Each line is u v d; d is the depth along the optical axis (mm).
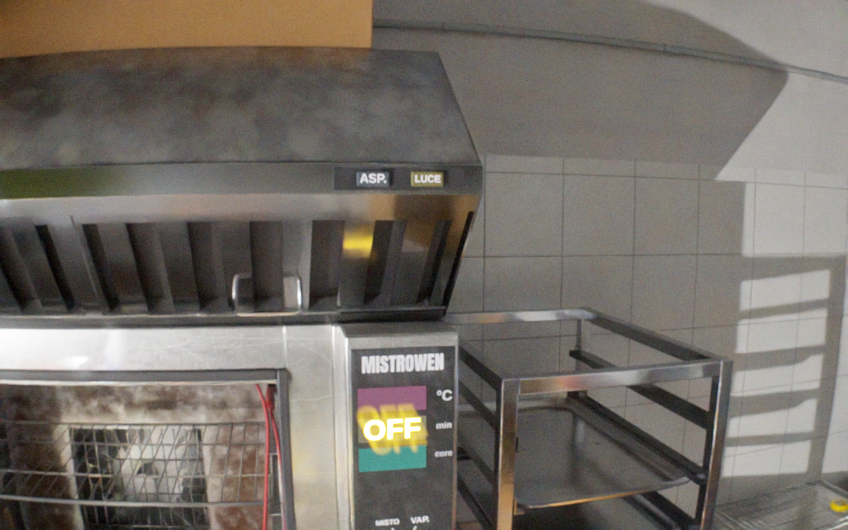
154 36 743
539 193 1660
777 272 1849
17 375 688
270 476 910
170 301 736
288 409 765
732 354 1838
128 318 720
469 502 1190
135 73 699
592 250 1706
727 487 1889
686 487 1851
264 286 748
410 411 739
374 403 728
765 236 1827
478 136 1612
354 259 707
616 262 1724
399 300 775
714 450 1025
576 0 1634
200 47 757
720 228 1788
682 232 1761
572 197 1680
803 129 1829
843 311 1932
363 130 669
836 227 1892
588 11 1644
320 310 765
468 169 648
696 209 1764
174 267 673
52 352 703
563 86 1647
